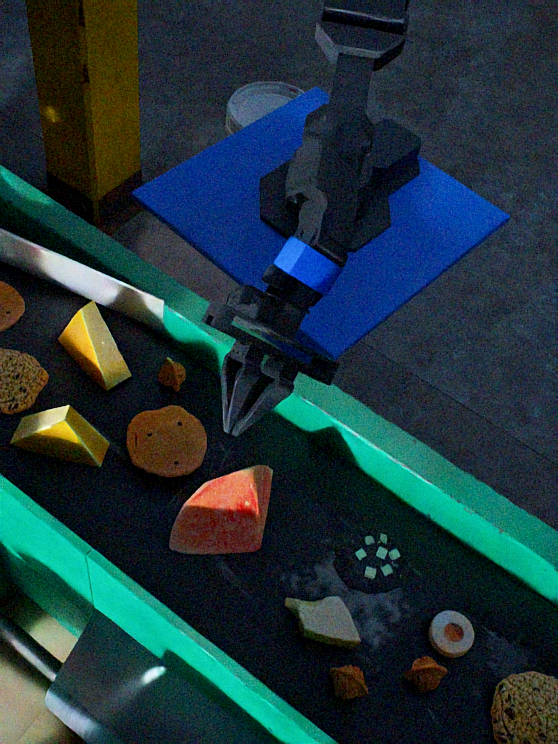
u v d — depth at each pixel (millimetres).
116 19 2083
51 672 1116
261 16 3204
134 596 936
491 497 1056
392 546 1070
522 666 1007
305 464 1130
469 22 3316
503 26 3323
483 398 2298
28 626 1240
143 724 1037
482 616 1037
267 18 3200
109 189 2448
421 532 1092
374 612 1025
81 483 1081
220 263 1336
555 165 2878
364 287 1336
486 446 2212
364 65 999
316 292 930
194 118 2836
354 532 1078
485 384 2325
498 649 1016
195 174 1444
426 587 1050
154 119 2813
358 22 1026
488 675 997
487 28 3305
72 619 1178
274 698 884
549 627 1038
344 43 1001
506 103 3046
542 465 2195
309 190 938
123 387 1168
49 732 1113
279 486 1108
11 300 1206
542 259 2619
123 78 2227
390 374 2313
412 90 3036
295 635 1000
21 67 2899
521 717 957
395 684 980
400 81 3059
